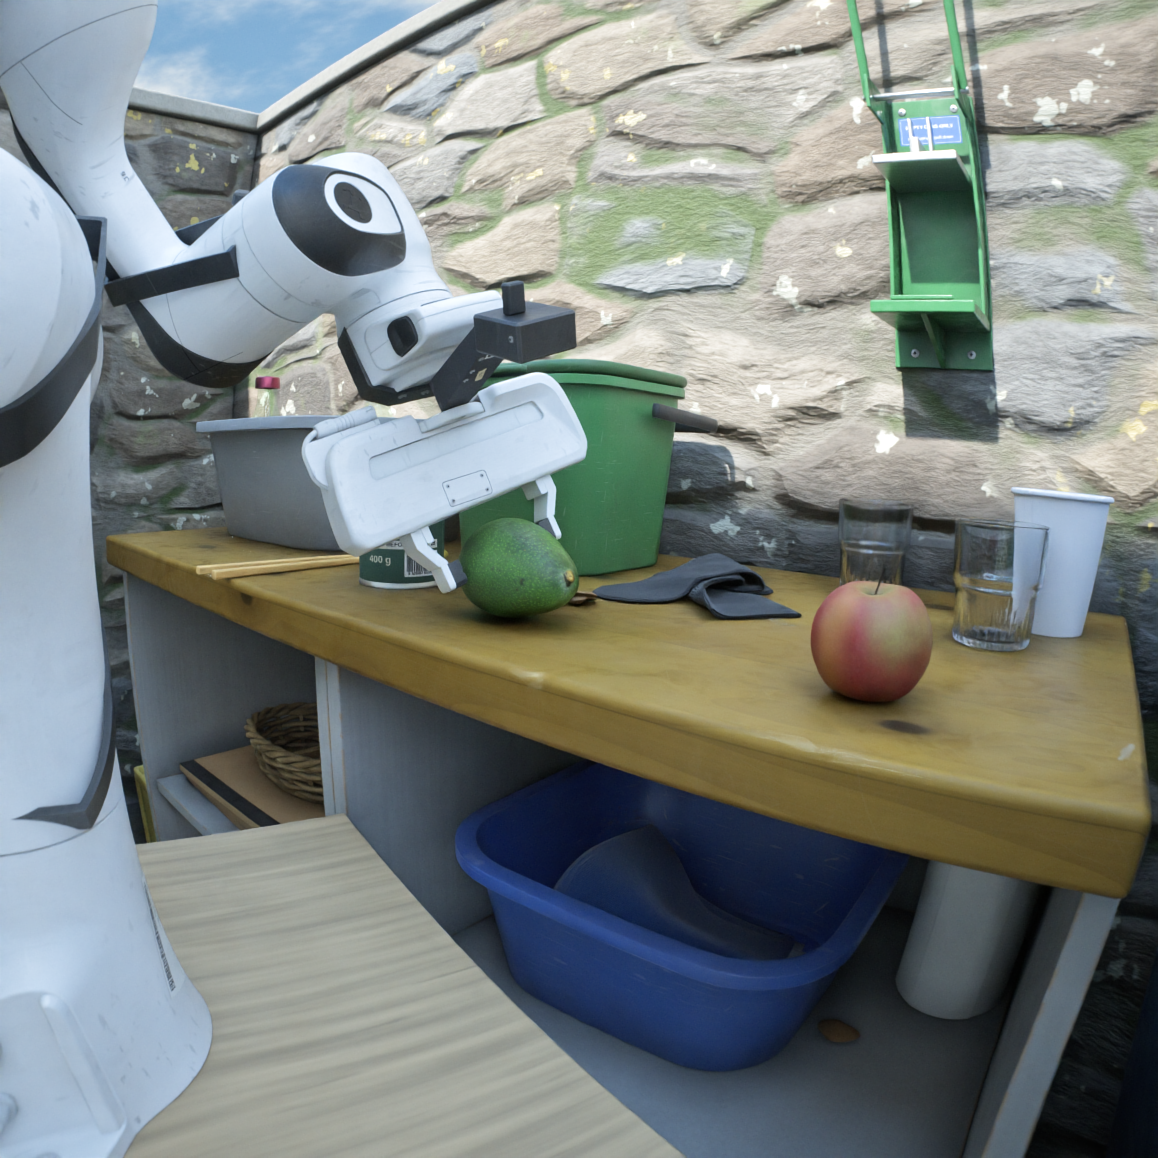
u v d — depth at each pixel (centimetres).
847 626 34.2
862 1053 49.7
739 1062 48.7
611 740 36.6
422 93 113.3
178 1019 26.9
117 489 141.0
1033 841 23.6
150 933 27.1
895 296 60.8
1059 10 52.7
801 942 67.0
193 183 142.1
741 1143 41.2
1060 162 55.9
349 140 127.5
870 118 68.1
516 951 59.0
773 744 31.0
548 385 55.1
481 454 52.0
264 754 91.1
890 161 59.4
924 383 69.0
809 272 75.6
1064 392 59.7
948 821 26.0
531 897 52.9
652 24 83.7
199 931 38.0
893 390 71.2
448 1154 24.2
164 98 129.4
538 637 47.5
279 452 80.3
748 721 33.0
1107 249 54.5
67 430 20.3
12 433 16.5
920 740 30.1
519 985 61.4
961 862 25.6
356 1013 33.2
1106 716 31.3
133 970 24.9
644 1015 51.1
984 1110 33.4
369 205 42.9
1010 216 60.5
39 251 15.3
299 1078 27.6
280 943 38.4
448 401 48.5
